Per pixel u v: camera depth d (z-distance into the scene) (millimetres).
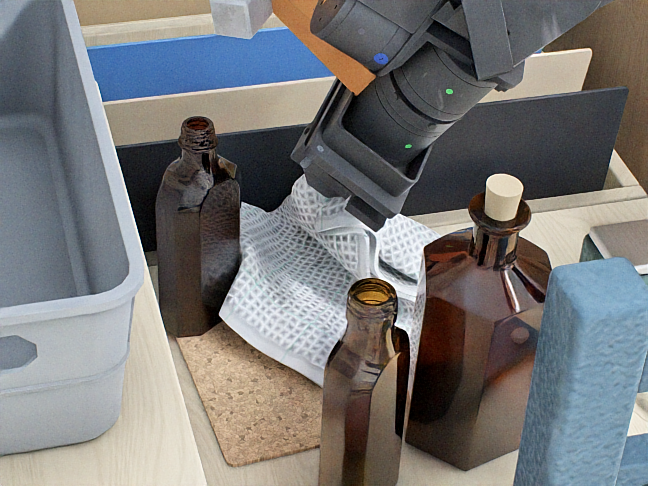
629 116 1321
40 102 887
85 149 756
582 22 1393
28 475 674
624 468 773
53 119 883
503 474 901
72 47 784
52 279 779
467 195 1139
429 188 1122
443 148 1096
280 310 970
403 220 1013
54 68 865
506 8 799
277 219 1084
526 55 817
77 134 783
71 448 688
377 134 890
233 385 950
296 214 1002
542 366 732
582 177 1158
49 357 639
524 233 1092
